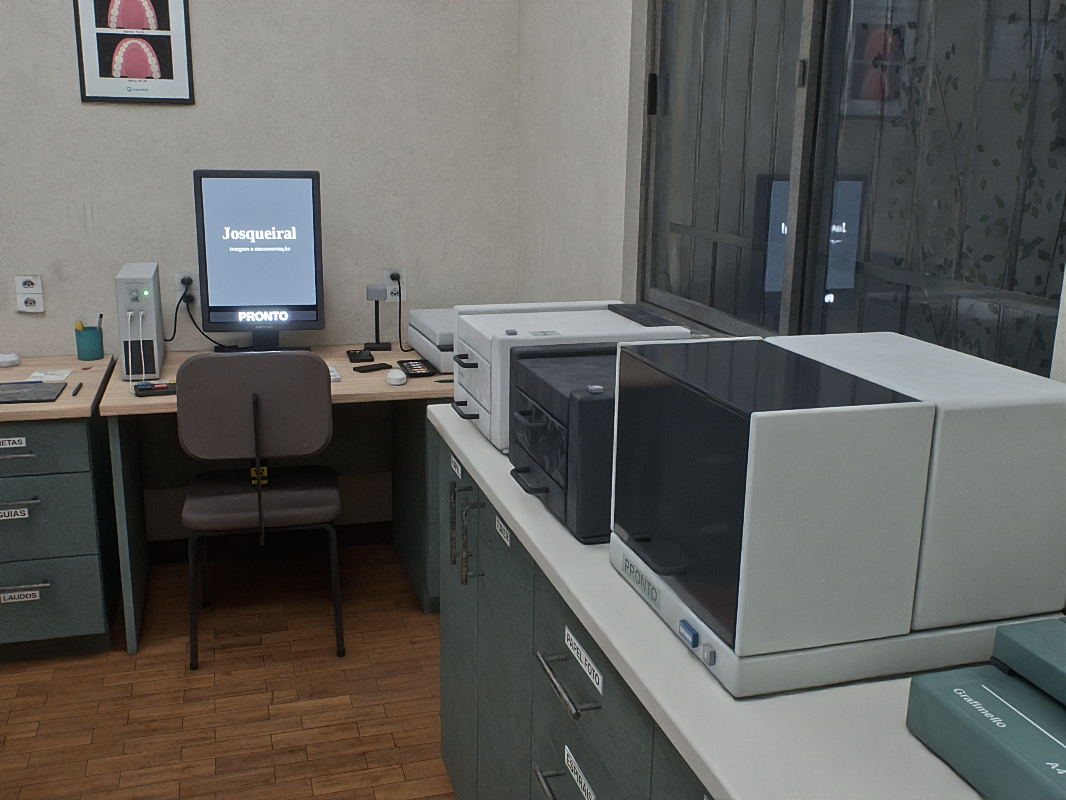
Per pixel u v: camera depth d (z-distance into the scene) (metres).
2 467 2.748
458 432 1.990
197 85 3.296
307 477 3.127
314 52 3.371
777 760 0.958
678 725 1.015
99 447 3.024
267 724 2.645
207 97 3.312
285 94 3.376
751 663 1.045
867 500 1.039
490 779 1.907
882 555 1.060
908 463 1.042
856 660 1.083
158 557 3.599
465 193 3.619
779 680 1.060
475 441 1.934
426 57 3.475
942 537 1.077
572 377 1.562
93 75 3.193
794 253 2.020
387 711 2.714
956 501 1.071
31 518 2.800
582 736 1.374
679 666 1.125
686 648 1.165
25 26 3.123
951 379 1.136
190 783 2.401
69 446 2.784
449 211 3.618
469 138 3.579
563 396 1.461
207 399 2.701
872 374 1.153
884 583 1.069
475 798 2.042
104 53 3.187
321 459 3.625
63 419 2.764
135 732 2.600
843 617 1.065
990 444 1.066
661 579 1.224
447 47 3.486
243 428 2.728
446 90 3.519
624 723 1.220
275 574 3.539
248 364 2.714
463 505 1.819
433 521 3.133
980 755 0.899
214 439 2.715
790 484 1.008
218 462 3.525
